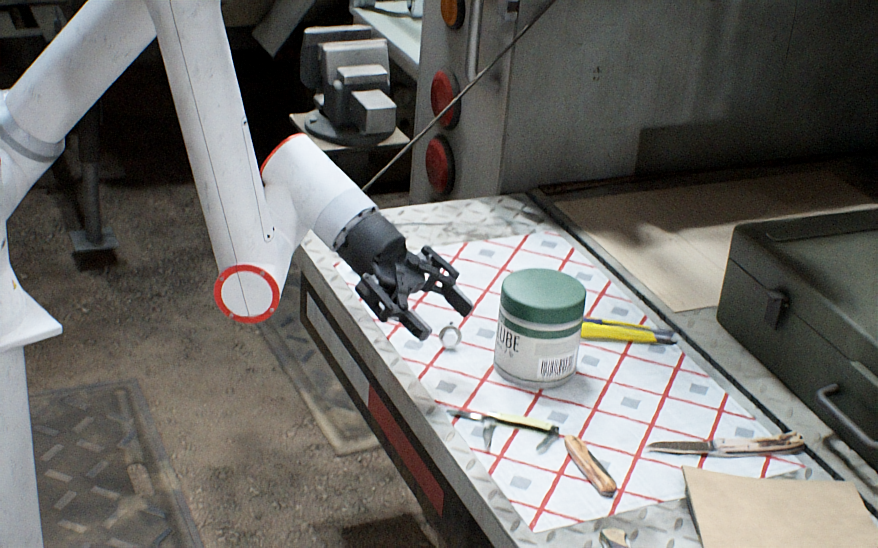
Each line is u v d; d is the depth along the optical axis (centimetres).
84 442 293.6
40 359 322.8
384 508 283.3
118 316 343.7
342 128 230.6
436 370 173.1
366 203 164.2
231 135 151.6
